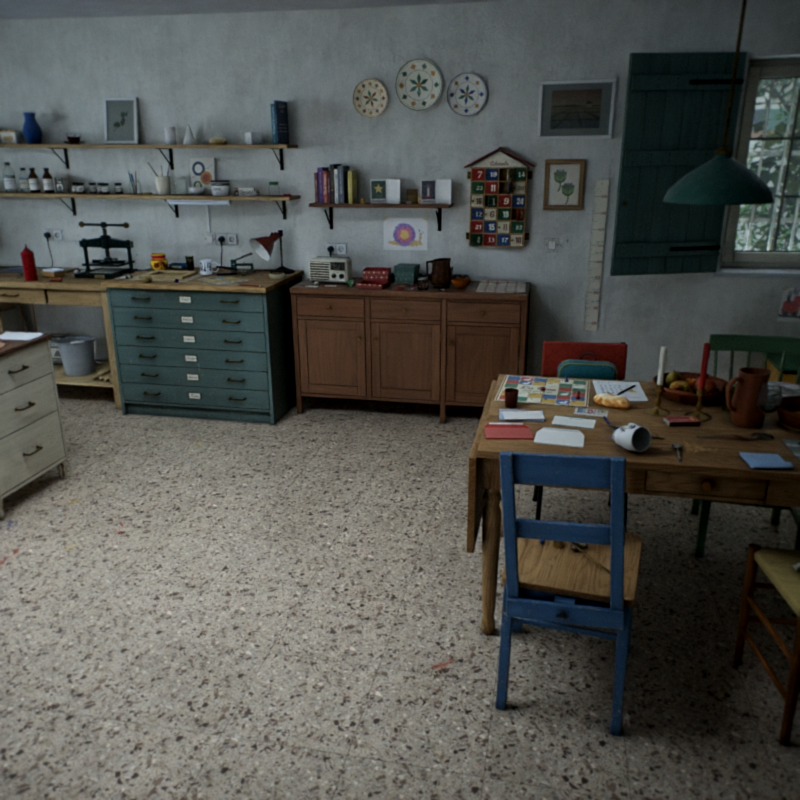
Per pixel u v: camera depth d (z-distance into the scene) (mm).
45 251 5622
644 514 3676
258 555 3330
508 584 2267
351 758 2228
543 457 2096
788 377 4439
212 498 3876
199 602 2992
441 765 2201
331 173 4833
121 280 4858
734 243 4774
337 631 2804
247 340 4742
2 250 5694
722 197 2374
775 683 2319
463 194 4871
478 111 4677
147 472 4195
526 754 2239
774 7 4225
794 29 4237
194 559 3303
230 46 4887
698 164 4404
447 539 3451
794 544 3400
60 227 5536
